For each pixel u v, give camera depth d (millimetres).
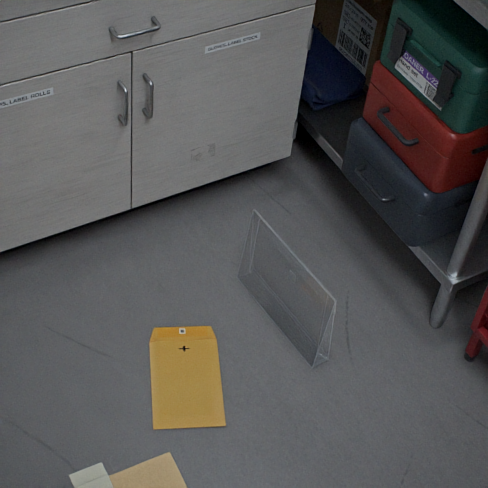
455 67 2075
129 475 1368
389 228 2695
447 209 2324
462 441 2250
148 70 2213
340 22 2801
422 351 2415
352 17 2743
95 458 2133
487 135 2189
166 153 2434
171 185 2527
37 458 2121
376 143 2366
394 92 2269
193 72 2290
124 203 2481
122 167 2386
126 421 2202
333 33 2850
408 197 2299
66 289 2444
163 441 2176
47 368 2279
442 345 2434
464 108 2099
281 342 2393
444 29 2120
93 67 2125
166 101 2309
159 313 2419
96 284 2463
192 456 2158
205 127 2442
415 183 2281
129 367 2302
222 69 2333
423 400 2316
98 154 2313
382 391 2323
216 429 2210
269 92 2477
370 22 2680
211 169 2567
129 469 1374
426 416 2287
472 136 2165
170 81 2272
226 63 2326
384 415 2277
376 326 2455
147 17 2107
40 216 2356
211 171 2572
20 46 1990
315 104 2700
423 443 2236
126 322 2391
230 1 2199
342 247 2630
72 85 2129
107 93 2197
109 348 2334
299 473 2154
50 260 2503
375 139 2376
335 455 2193
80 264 2503
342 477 2157
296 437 2215
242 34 2288
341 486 2142
